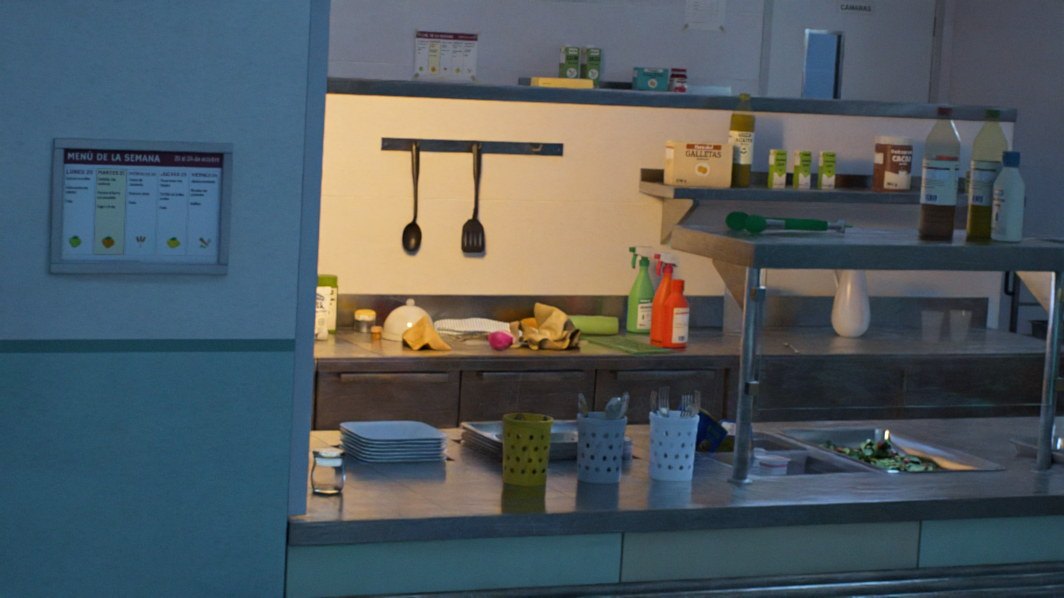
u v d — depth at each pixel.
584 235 7.565
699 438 5.494
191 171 4.346
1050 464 5.468
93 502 4.357
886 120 7.962
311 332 4.513
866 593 4.842
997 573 5.091
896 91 11.898
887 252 5.185
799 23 11.626
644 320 7.503
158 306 4.360
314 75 4.450
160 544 4.419
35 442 4.300
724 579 4.824
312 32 4.438
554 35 11.109
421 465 5.133
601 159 7.555
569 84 7.776
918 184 8.027
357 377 6.661
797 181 7.678
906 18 11.867
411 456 5.170
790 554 4.974
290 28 4.393
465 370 6.830
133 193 4.308
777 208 7.836
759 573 4.950
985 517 5.144
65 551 4.348
